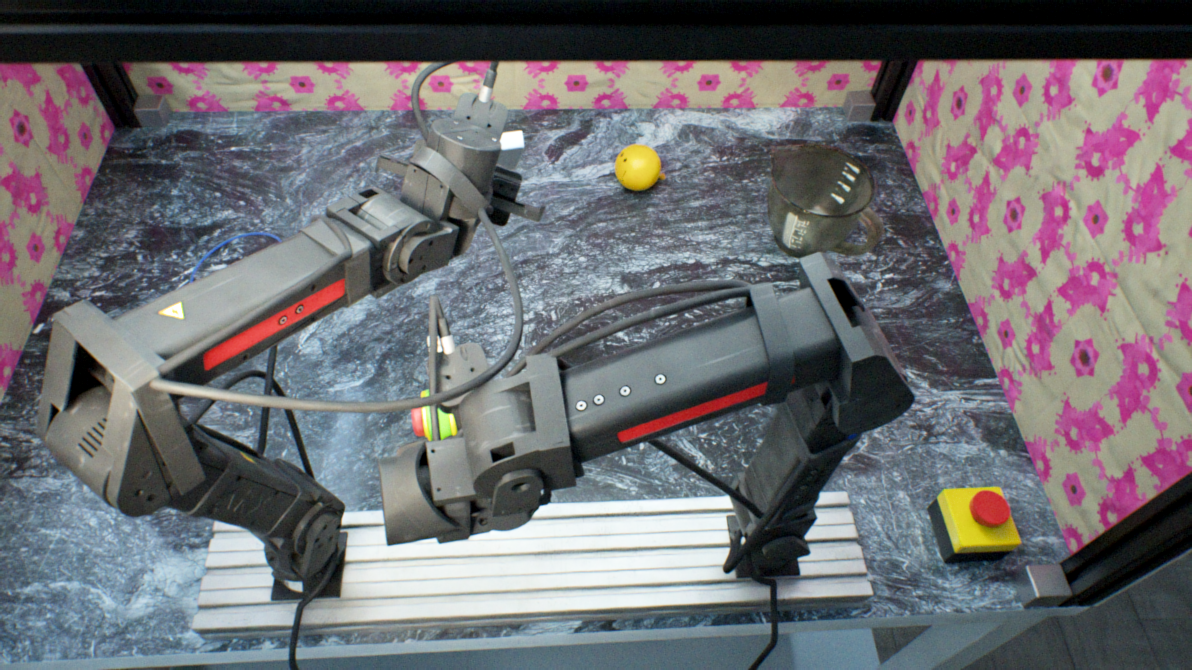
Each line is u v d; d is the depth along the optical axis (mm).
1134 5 297
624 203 1257
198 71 1276
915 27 290
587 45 286
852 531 918
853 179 1178
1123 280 858
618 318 1128
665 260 1193
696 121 1376
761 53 293
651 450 1011
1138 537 804
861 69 1352
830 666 1475
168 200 1220
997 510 898
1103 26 294
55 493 946
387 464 581
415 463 564
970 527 912
